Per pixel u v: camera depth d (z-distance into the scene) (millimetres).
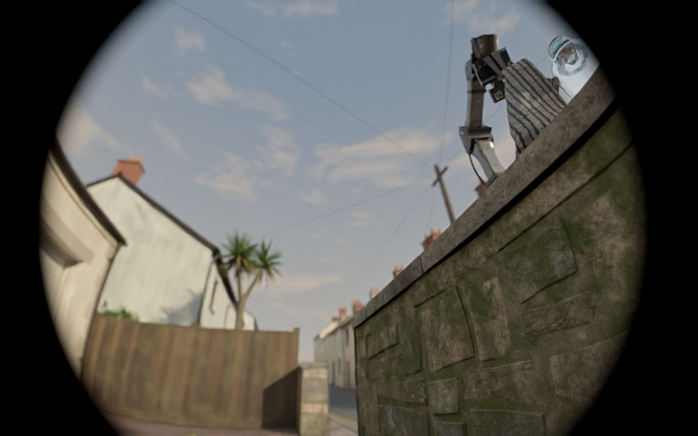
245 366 4096
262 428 3687
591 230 346
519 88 557
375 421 1030
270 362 4222
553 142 400
